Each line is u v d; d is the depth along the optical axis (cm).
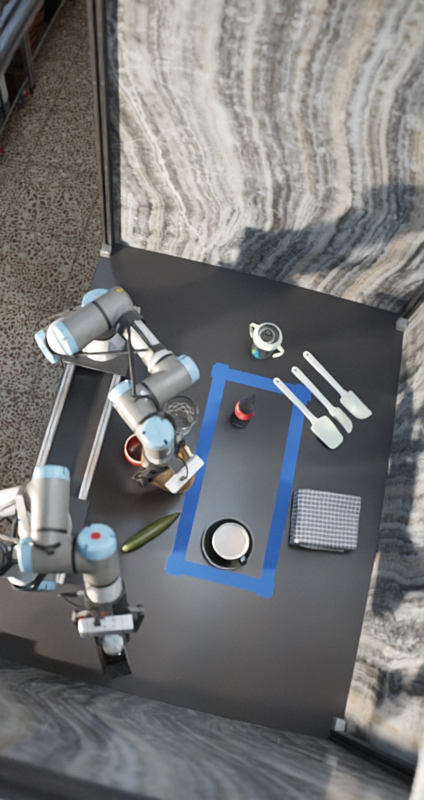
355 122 113.6
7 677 118.0
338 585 153.0
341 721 141.4
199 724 121.7
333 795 77.2
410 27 89.3
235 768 83.3
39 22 287.0
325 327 172.4
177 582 153.4
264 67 107.2
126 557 155.0
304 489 152.8
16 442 247.1
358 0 87.7
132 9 101.6
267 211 148.6
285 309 173.9
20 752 63.0
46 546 98.2
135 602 152.0
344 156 123.5
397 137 113.8
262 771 85.2
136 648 149.0
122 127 133.1
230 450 162.5
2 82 265.8
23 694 102.8
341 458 162.0
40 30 286.6
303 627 150.3
